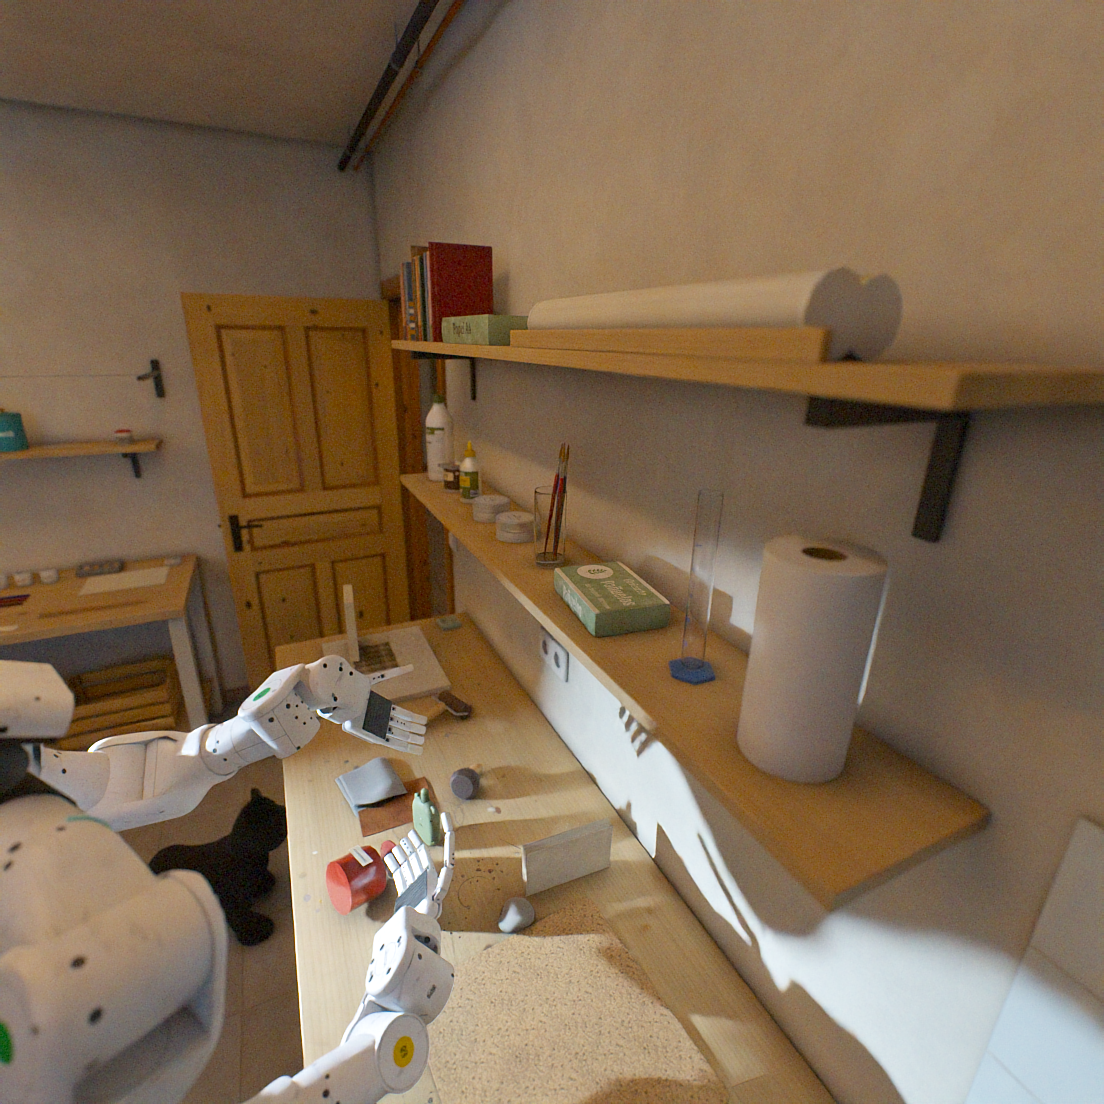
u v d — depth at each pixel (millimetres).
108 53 1748
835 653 546
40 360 2374
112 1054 438
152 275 2444
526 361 886
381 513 2985
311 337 2606
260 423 2608
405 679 1719
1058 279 468
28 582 2450
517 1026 873
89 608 2238
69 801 576
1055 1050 536
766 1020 891
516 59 1259
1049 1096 546
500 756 1440
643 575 1068
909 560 609
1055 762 513
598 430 1146
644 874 1129
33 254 2269
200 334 2405
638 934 1016
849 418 468
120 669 2672
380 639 1942
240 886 1859
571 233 1143
